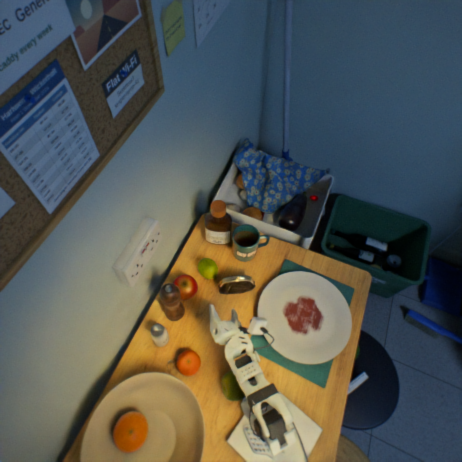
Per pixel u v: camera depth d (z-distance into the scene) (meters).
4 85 0.409
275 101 1.646
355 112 1.538
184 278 1.059
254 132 1.710
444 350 1.782
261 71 1.447
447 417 1.639
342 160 1.763
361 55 1.354
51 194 0.531
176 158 0.940
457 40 1.218
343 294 1.112
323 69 1.446
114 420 0.896
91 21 0.494
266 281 1.129
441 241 1.946
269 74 1.553
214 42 0.921
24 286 0.567
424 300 1.871
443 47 1.246
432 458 1.561
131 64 0.606
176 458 0.874
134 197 0.796
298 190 1.406
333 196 1.984
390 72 1.363
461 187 1.639
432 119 1.444
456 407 1.661
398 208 1.873
